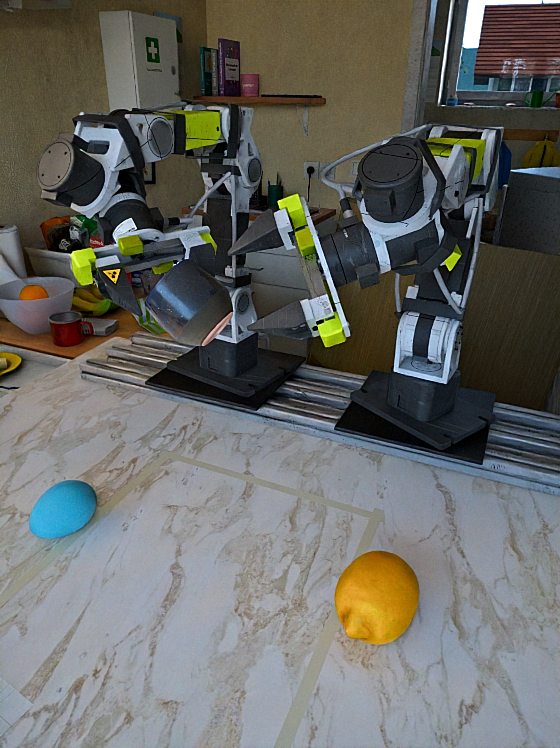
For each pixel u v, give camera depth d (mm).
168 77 2311
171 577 588
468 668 499
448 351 749
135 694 473
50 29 1909
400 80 2507
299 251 580
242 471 756
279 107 2767
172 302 542
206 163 799
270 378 907
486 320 1941
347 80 2593
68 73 2015
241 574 593
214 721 453
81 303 1696
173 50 2308
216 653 509
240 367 916
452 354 757
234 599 563
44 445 804
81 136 633
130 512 678
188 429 849
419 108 2539
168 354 1076
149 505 690
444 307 731
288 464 772
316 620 542
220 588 576
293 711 461
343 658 506
